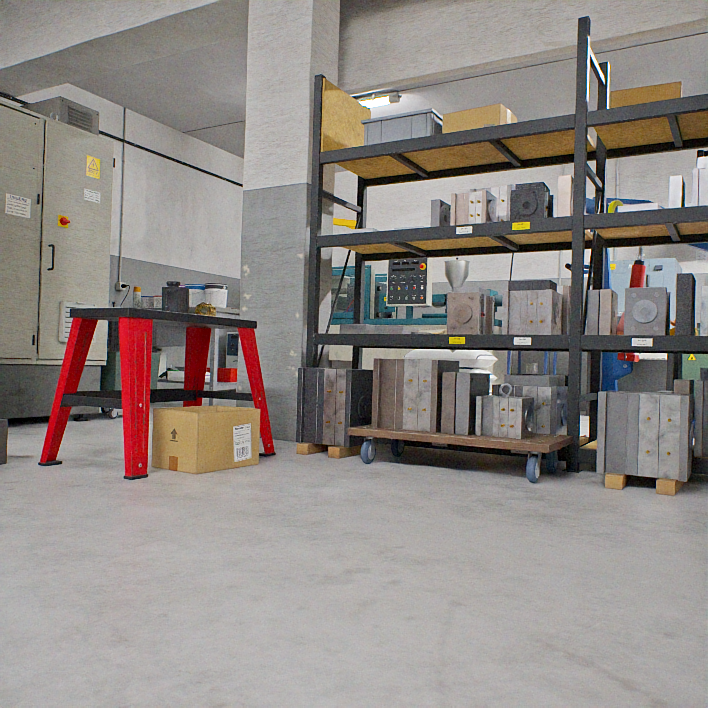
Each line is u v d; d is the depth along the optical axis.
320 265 3.692
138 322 2.466
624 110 2.745
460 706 0.851
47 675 0.900
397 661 0.974
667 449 2.390
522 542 1.655
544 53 3.476
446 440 2.629
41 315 3.954
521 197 3.024
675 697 0.891
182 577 1.317
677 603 1.252
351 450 3.068
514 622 1.136
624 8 3.264
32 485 2.184
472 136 3.064
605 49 4.980
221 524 1.745
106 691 0.862
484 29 3.611
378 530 1.731
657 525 1.880
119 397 2.842
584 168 2.815
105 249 4.340
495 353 6.256
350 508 1.981
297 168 3.592
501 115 3.176
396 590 1.278
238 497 2.091
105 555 1.446
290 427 3.576
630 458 2.450
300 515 1.873
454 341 3.082
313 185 3.479
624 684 0.923
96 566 1.369
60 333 4.052
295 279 3.582
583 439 3.150
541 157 3.386
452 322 3.157
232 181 7.759
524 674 0.945
